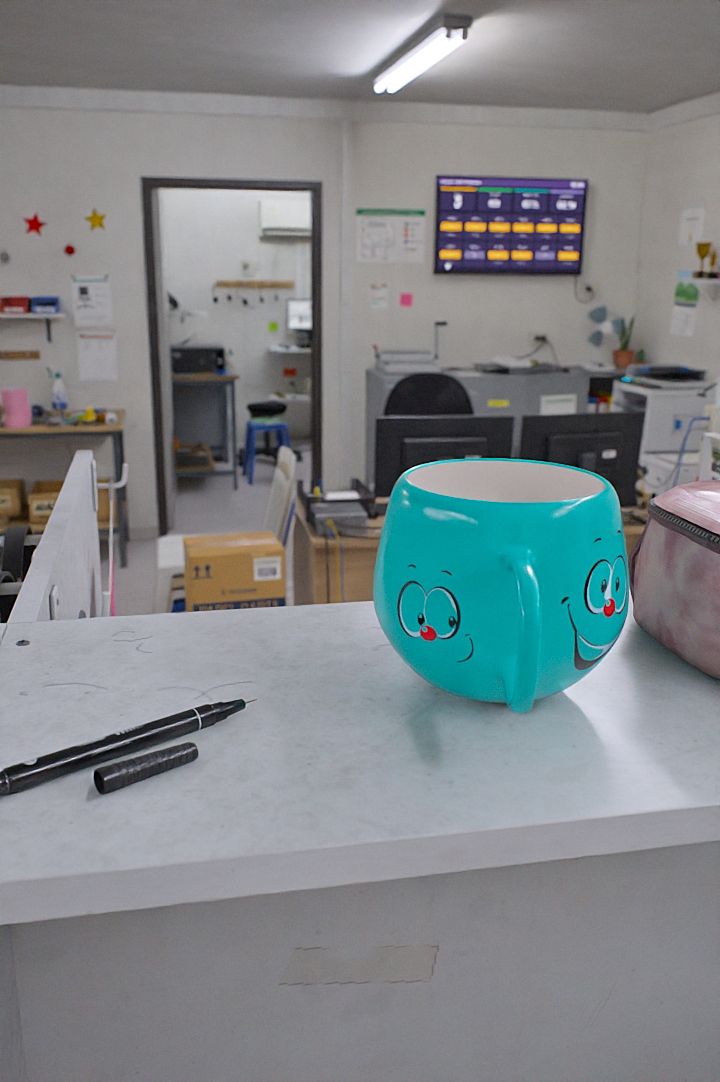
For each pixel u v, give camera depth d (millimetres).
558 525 421
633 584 589
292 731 447
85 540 1029
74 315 5507
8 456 5652
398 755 426
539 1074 588
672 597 524
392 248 5756
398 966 544
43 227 5349
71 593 861
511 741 439
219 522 6309
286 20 3644
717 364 5263
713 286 5266
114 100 5208
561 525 421
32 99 5129
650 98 5302
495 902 545
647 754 429
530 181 5732
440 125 5617
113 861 349
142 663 520
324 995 540
